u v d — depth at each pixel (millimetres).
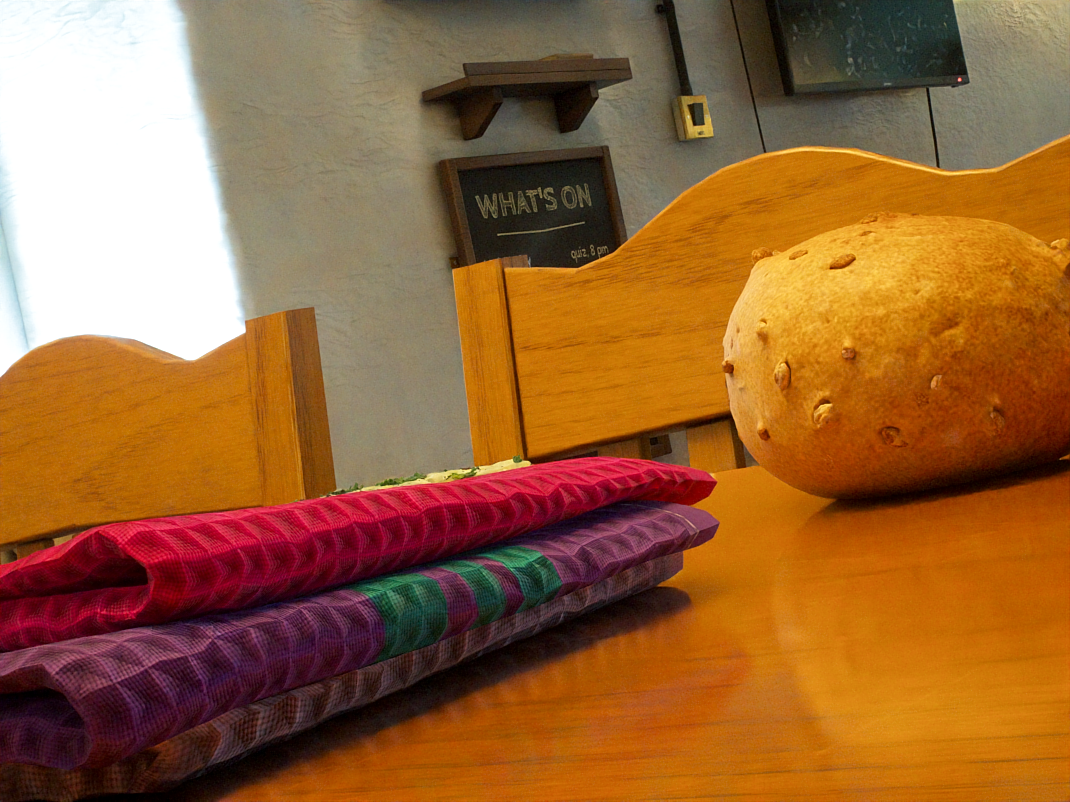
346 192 3271
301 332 1059
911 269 451
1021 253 460
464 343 990
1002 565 324
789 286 467
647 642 320
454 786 237
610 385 941
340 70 3302
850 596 324
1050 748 196
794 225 883
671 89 3956
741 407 481
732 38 4136
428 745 268
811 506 486
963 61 4640
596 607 367
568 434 955
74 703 252
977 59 4888
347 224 3264
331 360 3196
